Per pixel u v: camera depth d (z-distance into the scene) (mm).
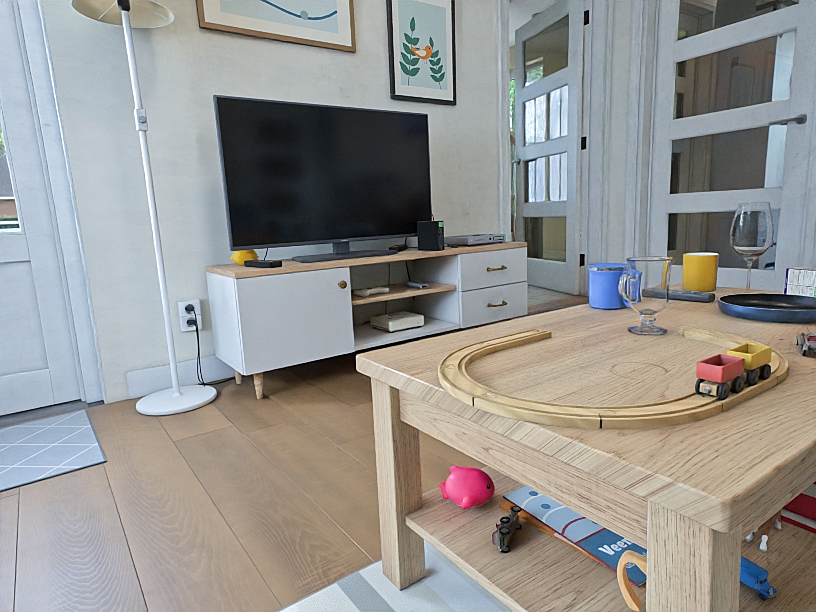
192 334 2206
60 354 2034
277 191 2064
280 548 1105
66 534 1202
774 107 2960
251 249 2032
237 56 2188
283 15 2262
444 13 2735
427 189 2484
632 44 3427
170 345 1982
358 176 2263
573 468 612
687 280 1408
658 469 491
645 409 601
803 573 768
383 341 2265
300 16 2305
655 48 3422
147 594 995
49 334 2006
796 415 599
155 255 2091
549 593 742
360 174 2268
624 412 595
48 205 1961
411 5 2616
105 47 1926
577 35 3633
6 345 1950
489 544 853
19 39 1862
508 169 3157
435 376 790
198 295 2202
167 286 2129
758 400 646
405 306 2828
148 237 2070
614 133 3627
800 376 724
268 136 2020
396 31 2585
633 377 747
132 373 2079
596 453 533
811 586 743
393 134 2342
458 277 2467
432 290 2403
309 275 2007
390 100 2631
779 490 495
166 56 2039
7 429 1831
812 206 2778
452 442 797
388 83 2614
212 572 1043
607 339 958
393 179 2368
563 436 568
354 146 2237
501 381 754
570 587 752
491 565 803
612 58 3570
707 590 481
